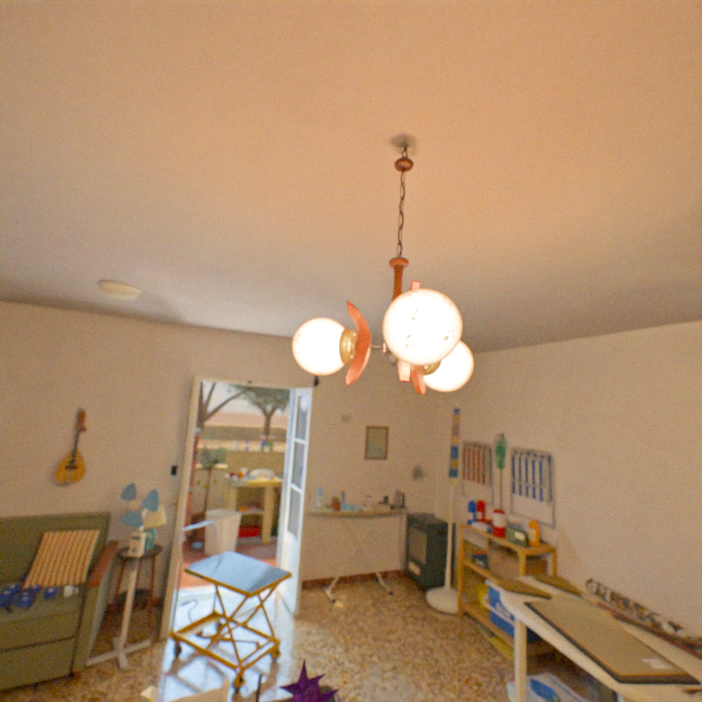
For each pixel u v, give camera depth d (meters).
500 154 1.118
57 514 3.393
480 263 1.917
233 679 2.729
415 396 5.058
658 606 2.726
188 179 1.348
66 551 3.181
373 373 4.857
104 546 3.435
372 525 4.415
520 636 2.650
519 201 1.351
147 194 1.468
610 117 0.967
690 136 1.022
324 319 1.062
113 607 3.336
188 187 1.399
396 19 0.759
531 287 2.213
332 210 1.496
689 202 1.308
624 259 1.768
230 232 1.749
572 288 2.187
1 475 3.378
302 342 1.031
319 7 0.747
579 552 3.246
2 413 3.421
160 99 1.000
